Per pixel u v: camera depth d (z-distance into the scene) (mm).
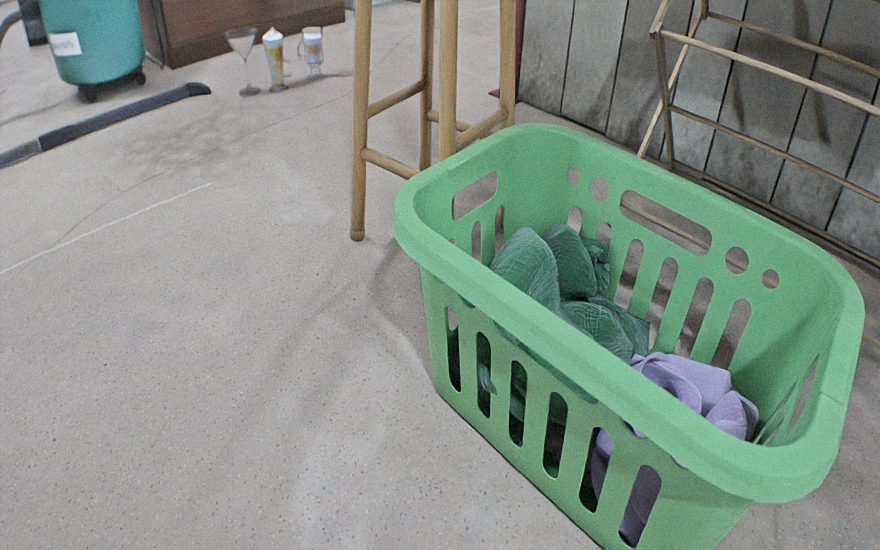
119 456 688
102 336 857
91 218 1131
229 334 875
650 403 418
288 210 1172
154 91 1732
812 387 468
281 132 1482
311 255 1048
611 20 1373
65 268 993
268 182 1265
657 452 466
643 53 1339
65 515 615
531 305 503
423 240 580
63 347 833
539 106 1653
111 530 608
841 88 1015
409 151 1414
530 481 690
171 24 1812
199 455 699
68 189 1229
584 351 459
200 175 1285
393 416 762
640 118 1411
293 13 2179
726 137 1251
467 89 1786
